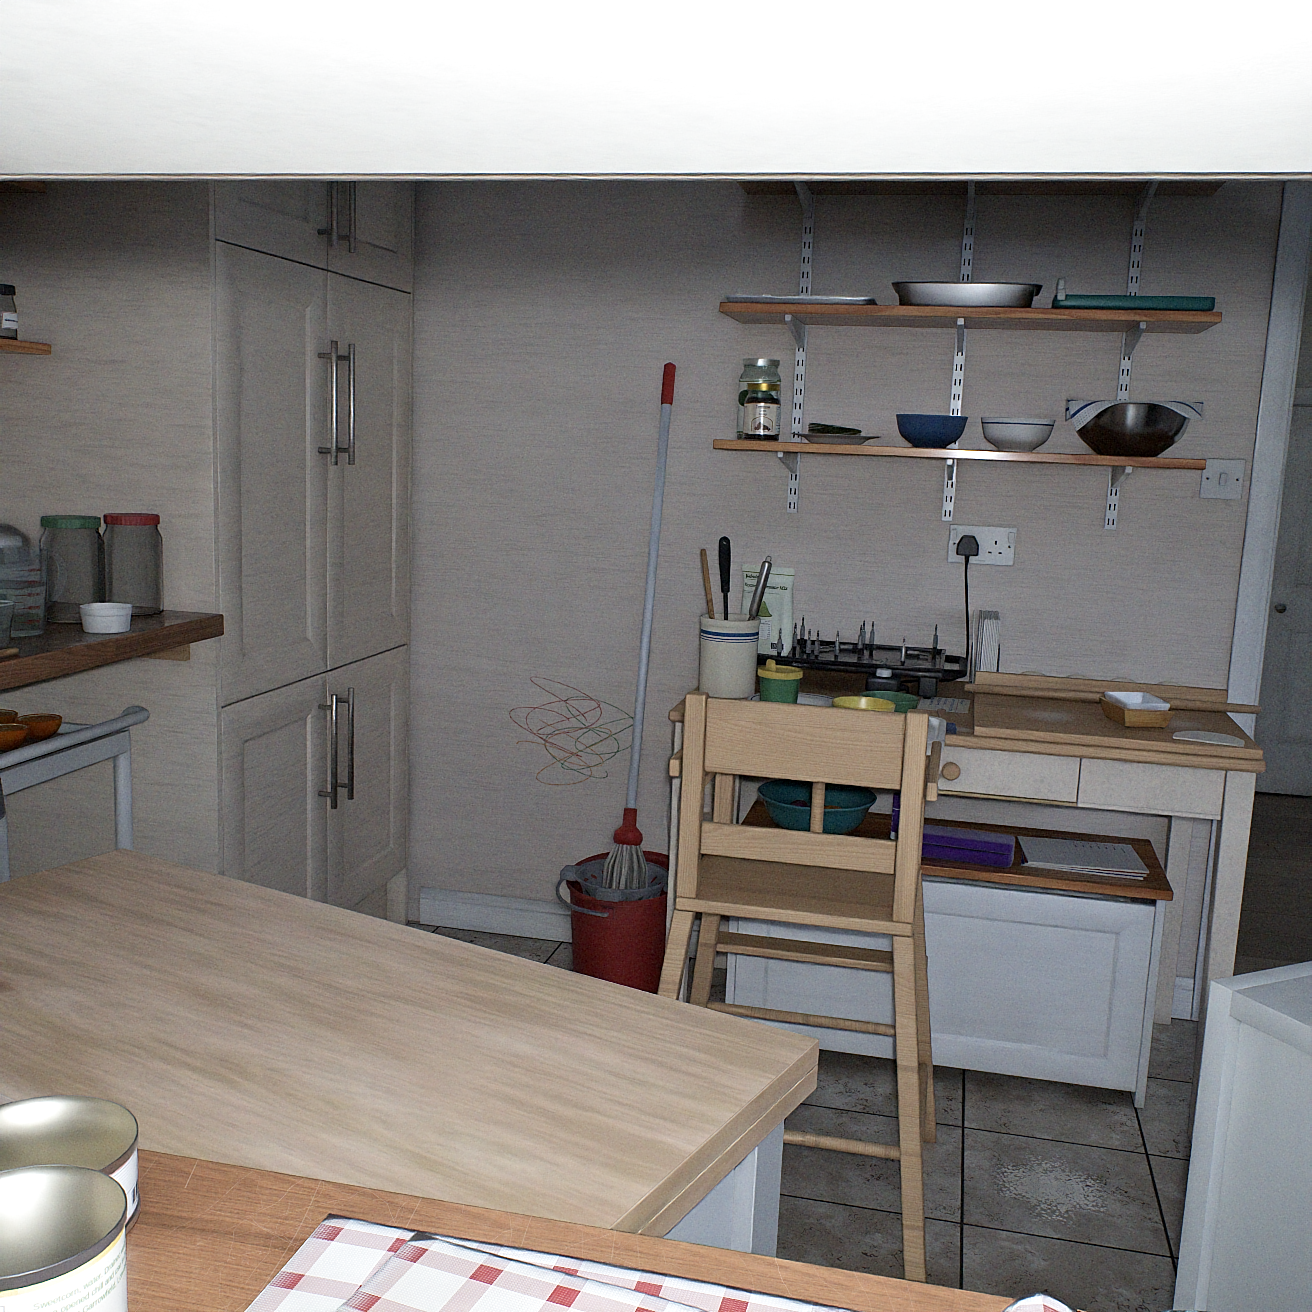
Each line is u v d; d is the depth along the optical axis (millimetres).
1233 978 1315
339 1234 583
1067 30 197
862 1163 2409
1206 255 2846
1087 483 2970
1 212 2439
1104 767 2460
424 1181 925
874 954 2467
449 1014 1190
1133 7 185
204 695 2499
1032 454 2708
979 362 2981
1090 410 2696
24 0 203
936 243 2962
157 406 2429
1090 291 2908
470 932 3437
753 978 2796
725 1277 573
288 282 2636
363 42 218
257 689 2640
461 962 1307
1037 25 195
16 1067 1061
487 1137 986
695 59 220
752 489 3136
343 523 2950
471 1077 1076
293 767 2823
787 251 3035
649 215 3091
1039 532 3008
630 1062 1113
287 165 325
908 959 2014
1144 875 2634
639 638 3252
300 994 1219
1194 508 2929
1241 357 2862
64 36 222
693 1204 985
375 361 3058
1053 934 2649
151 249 2385
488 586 3317
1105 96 232
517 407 3230
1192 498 2926
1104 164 286
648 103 250
